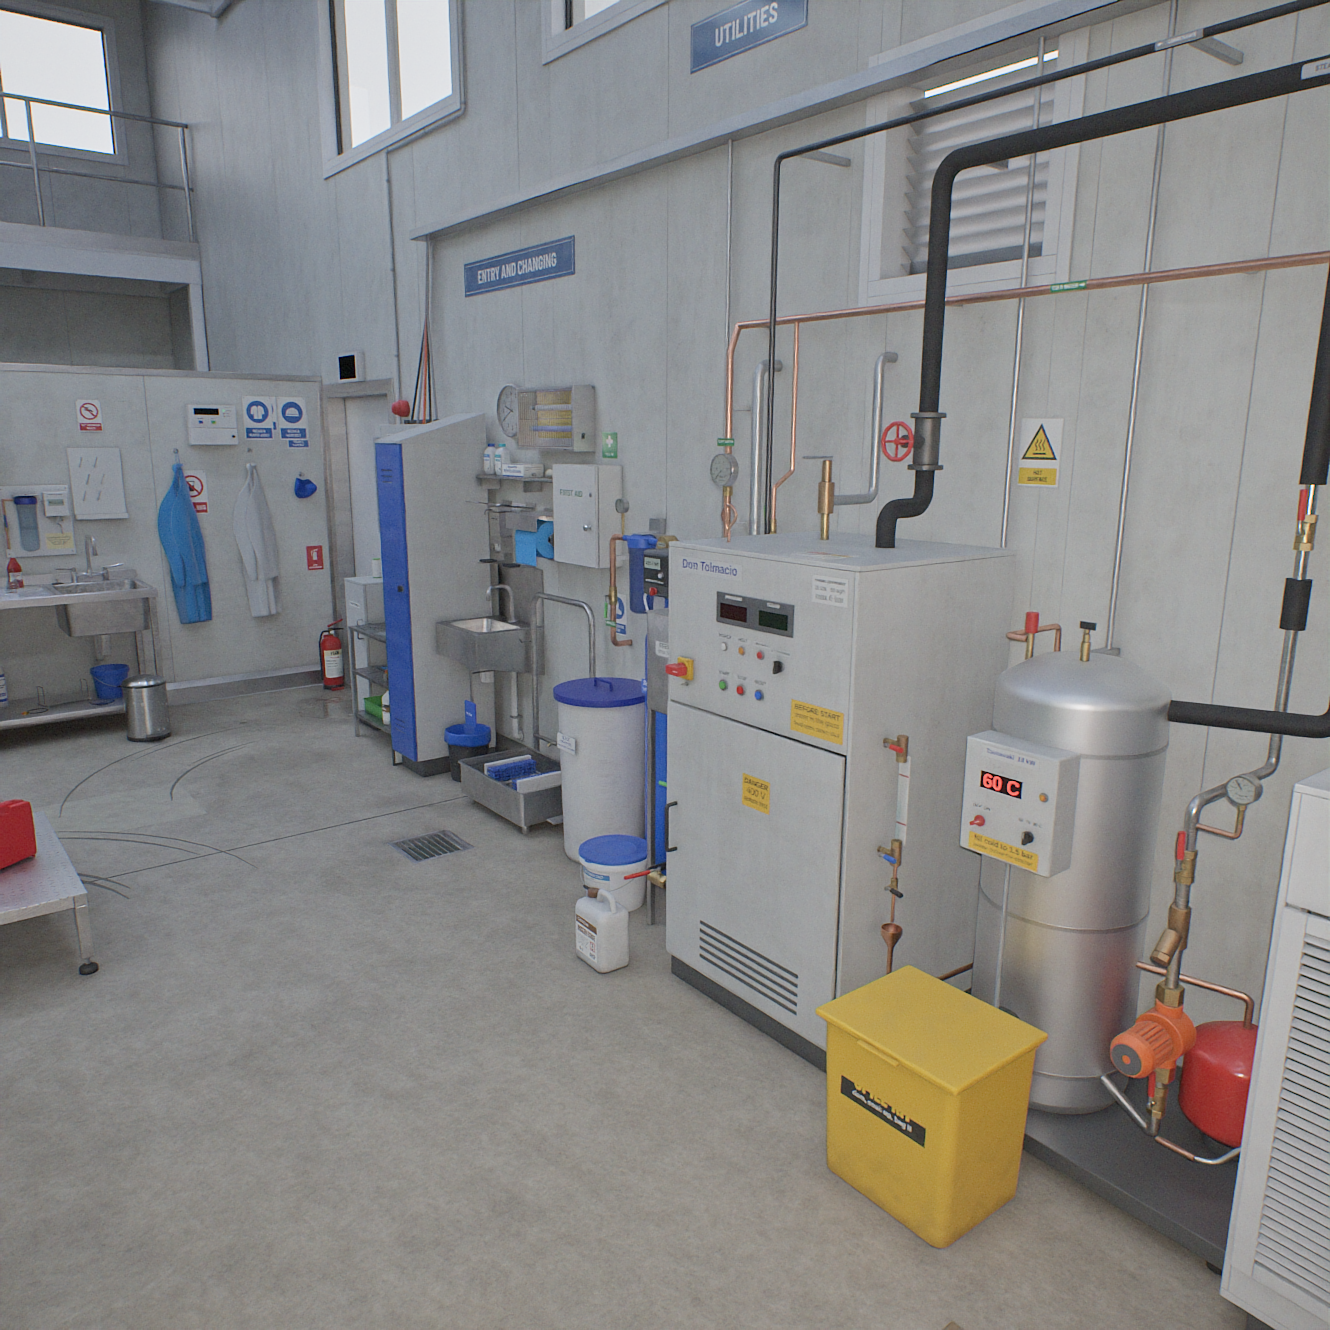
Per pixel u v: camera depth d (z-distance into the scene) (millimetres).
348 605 6576
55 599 6113
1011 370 3095
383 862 4555
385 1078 3027
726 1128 2816
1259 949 2745
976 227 3265
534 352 5163
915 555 2930
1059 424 2993
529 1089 2979
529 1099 2935
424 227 5693
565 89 4669
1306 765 2593
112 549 6808
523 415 5157
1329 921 1903
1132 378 2810
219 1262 2351
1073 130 2656
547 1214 2502
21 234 8528
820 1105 2915
